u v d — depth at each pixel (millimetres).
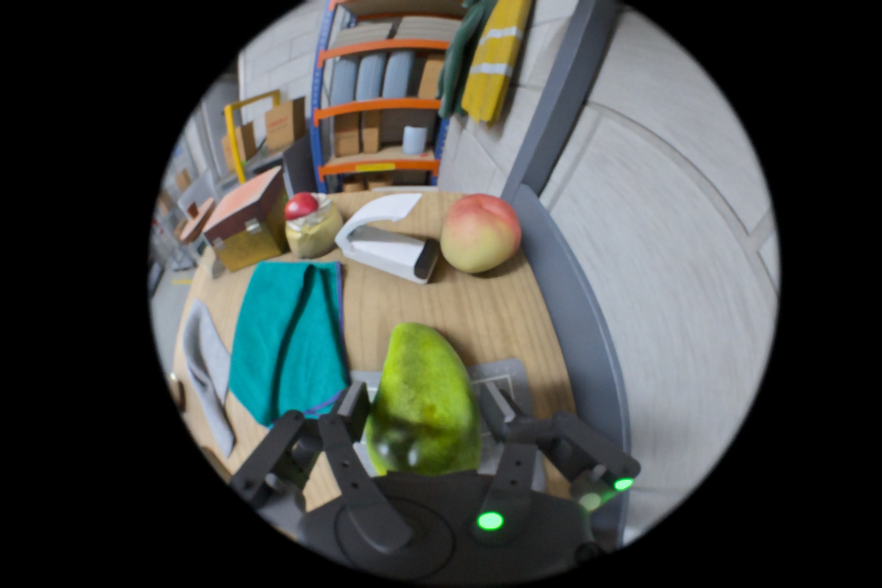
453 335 173
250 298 106
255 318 102
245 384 61
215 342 61
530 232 245
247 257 130
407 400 88
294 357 110
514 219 176
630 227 142
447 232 176
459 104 515
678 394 59
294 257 173
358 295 172
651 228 116
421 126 1032
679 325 82
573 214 225
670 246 96
